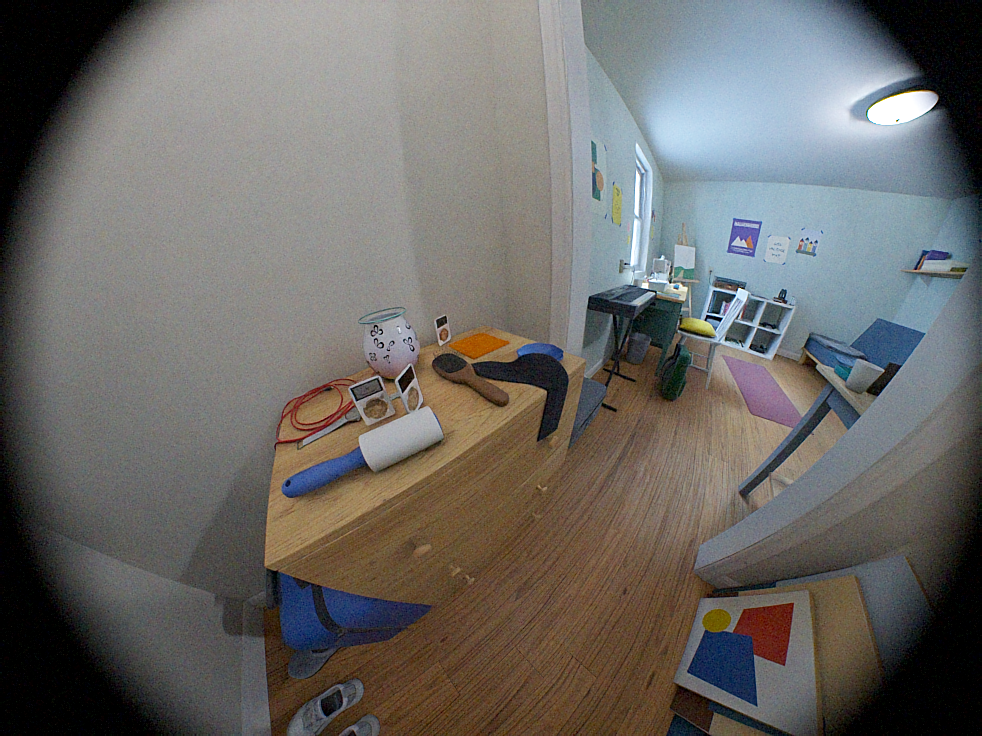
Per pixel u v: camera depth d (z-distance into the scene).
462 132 0.416
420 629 0.402
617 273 1.504
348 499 0.186
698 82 0.505
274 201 0.237
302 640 0.146
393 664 0.293
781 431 0.825
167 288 0.148
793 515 0.212
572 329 0.627
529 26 0.230
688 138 1.058
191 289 0.180
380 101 0.266
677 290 1.662
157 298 0.138
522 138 0.436
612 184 1.054
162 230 0.117
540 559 0.624
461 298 0.628
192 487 0.210
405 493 0.208
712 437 0.972
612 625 0.375
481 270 0.641
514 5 0.205
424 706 0.203
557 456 0.558
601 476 0.926
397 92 0.274
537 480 0.517
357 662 0.275
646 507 0.732
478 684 0.267
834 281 0.961
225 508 0.268
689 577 0.430
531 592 0.518
